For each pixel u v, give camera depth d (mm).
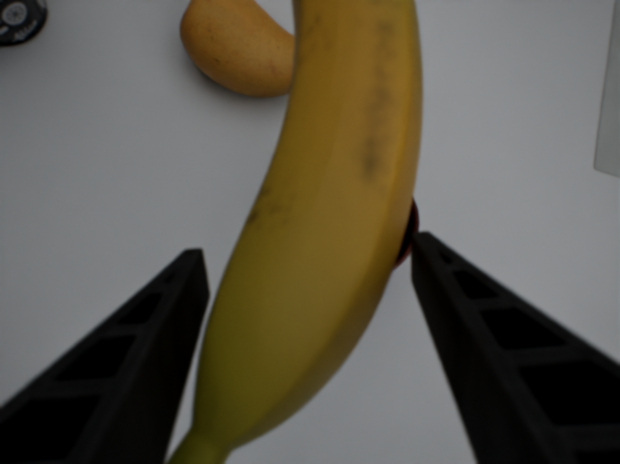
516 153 453
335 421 378
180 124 426
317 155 101
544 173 451
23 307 376
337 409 381
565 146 460
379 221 96
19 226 390
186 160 418
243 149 426
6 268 381
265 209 100
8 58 425
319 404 380
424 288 102
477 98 463
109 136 417
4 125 409
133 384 68
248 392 92
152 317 84
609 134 467
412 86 108
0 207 392
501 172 446
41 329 373
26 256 385
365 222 96
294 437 372
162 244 398
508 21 489
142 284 389
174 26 449
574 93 476
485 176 444
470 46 477
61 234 392
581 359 64
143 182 410
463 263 94
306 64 111
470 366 73
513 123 460
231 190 416
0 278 379
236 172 420
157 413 76
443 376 395
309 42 114
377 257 96
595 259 435
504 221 435
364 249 94
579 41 492
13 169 401
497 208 437
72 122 416
